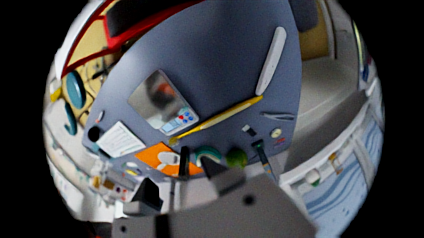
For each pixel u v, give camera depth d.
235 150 0.393
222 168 0.074
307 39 0.630
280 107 0.302
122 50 0.575
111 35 0.304
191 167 0.493
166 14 0.396
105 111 0.239
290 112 0.321
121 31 0.347
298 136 0.525
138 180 0.700
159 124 0.272
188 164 0.360
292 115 0.316
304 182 0.444
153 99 0.221
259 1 0.109
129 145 0.345
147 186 0.071
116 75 0.180
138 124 0.293
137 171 0.552
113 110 0.244
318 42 0.609
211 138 0.364
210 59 0.201
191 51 0.185
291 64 0.208
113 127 0.275
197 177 0.613
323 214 0.195
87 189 0.724
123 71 0.180
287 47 0.179
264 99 0.278
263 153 0.374
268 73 0.206
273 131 0.364
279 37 0.149
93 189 0.556
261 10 0.125
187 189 0.595
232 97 0.267
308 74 0.620
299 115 0.440
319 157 0.287
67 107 0.148
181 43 0.171
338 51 0.480
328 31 0.411
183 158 0.335
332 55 0.614
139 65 0.183
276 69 0.220
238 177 0.060
